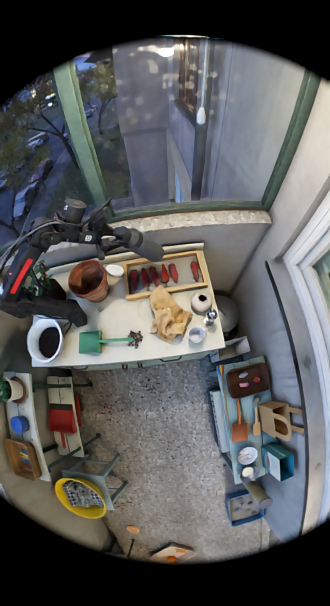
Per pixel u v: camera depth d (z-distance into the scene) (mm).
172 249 916
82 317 772
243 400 1009
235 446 899
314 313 701
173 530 866
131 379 1465
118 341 747
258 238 962
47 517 400
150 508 990
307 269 731
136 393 1423
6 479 362
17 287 410
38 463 528
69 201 393
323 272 742
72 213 396
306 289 742
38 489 522
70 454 790
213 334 806
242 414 978
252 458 838
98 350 770
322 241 601
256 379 1019
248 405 996
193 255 939
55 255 812
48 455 797
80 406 1345
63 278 900
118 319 825
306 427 600
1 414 583
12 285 390
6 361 761
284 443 831
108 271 883
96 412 1345
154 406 1388
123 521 891
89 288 873
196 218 785
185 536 825
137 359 764
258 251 1039
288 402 839
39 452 561
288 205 671
